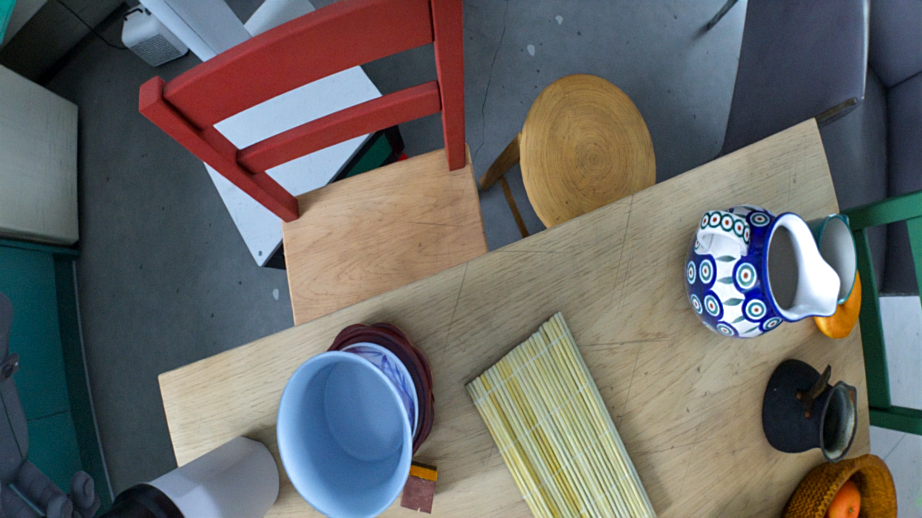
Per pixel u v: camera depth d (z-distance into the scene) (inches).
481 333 14.39
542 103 27.04
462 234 26.17
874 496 11.08
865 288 17.21
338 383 12.56
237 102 14.31
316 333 14.52
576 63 45.81
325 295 25.99
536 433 13.65
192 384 14.40
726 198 14.64
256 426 14.20
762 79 27.52
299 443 9.98
